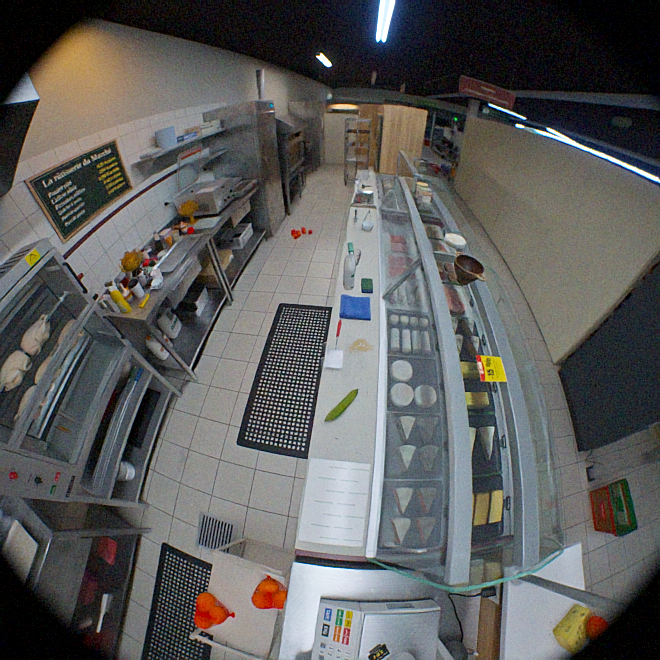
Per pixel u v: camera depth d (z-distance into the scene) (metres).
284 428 1.735
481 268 0.834
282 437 1.690
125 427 1.179
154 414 1.549
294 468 1.555
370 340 1.155
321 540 0.615
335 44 1.894
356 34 1.505
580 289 1.639
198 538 1.136
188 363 1.841
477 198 3.981
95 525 0.857
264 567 0.779
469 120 3.644
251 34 1.297
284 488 1.458
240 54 1.883
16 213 0.499
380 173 2.969
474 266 0.868
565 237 1.797
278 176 3.056
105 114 0.800
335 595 0.490
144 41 0.711
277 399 1.890
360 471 0.775
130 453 1.313
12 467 0.344
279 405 1.850
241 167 2.466
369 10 0.928
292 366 2.082
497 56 1.277
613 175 0.959
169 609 0.712
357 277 1.436
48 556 0.328
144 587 0.770
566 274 1.847
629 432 0.889
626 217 0.943
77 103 0.572
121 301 1.186
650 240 0.761
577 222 1.566
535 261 2.418
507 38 0.850
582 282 1.603
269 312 2.464
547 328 2.191
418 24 1.067
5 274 0.377
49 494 0.473
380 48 1.966
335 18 1.105
